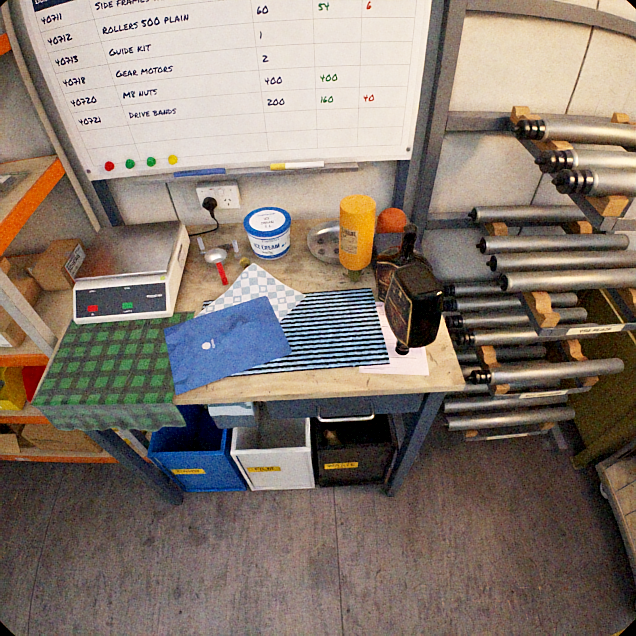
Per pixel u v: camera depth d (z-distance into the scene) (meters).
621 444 1.379
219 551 1.366
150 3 0.704
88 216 1.095
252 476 1.407
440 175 1.109
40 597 1.225
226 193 1.085
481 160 1.074
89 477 1.555
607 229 0.645
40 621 1.162
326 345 0.849
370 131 0.949
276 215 1.030
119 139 0.927
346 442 1.571
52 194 1.088
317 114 0.911
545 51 0.842
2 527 1.394
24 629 1.126
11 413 1.215
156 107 0.874
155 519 1.444
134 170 0.996
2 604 1.178
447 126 0.942
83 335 0.896
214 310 0.929
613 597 1.160
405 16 0.750
